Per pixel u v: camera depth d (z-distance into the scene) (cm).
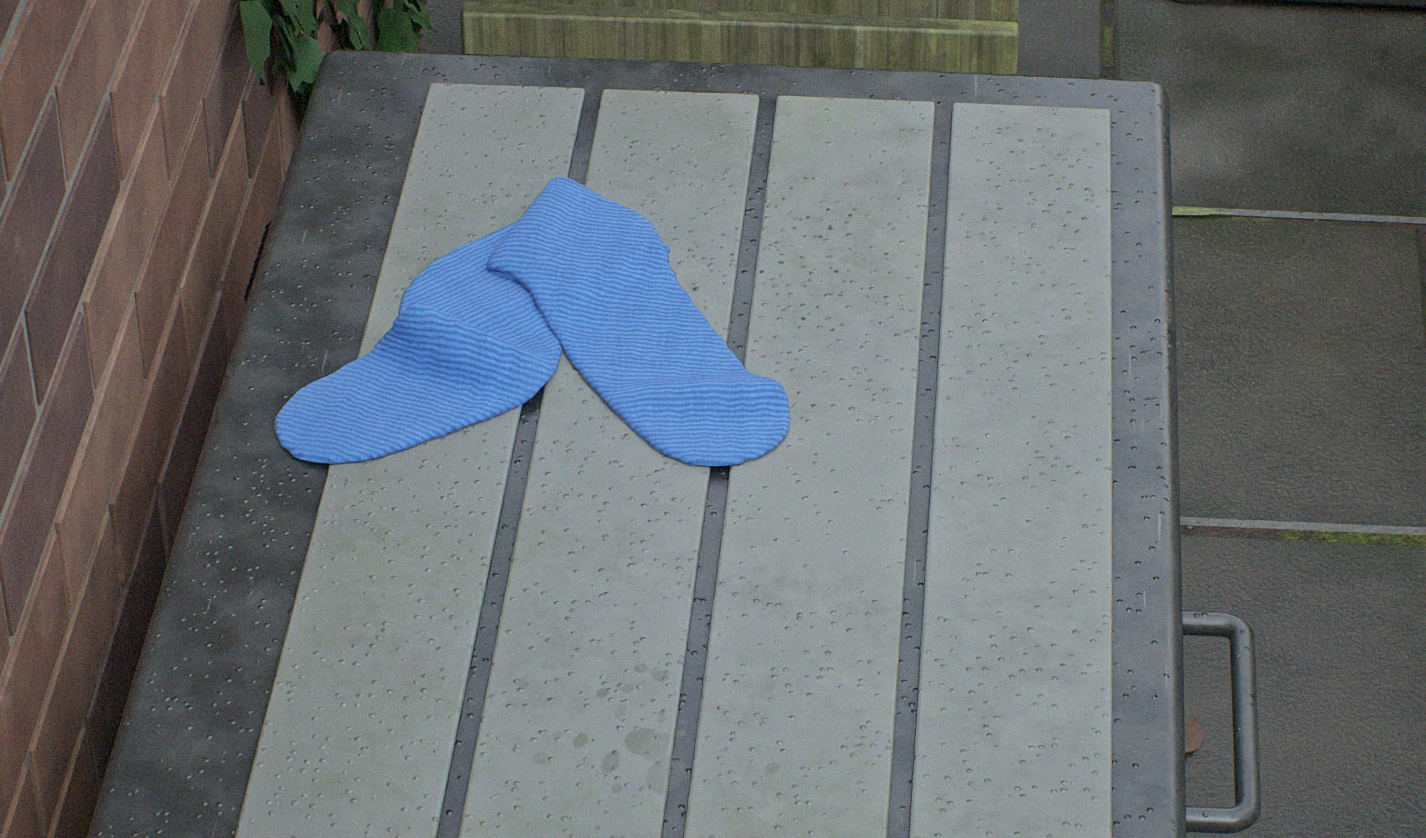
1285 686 294.2
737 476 218.2
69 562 218.3
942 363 226.6
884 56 297.2
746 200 241.2
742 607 209.0
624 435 221.3
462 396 223.6
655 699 203.0
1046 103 250.1
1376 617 300.6
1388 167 351.7
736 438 220.3
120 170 228.0
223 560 213.1
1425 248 342.0
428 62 254.6
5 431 202.9
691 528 214.5
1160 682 204.4
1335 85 363.0
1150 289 233.3
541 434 221.4
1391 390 324.4
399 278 233.9
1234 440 319.0
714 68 253.7
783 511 215.6
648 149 245.1
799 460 219.3
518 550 213.0
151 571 241.0
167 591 211.2
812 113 248.4
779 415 221.9
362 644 206.7
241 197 265.5
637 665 205.2
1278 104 360.3
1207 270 338.7
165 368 242.4
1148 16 373.0
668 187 241.7
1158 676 204.8
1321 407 322.6
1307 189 348.7
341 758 199.4
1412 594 302.8
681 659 205.6
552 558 212.4
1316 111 359.3
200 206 251.5
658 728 201.2
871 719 201.6
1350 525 310.0
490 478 218.2
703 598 210.3
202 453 221.4
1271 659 296.7
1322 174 350.7
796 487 217.3
